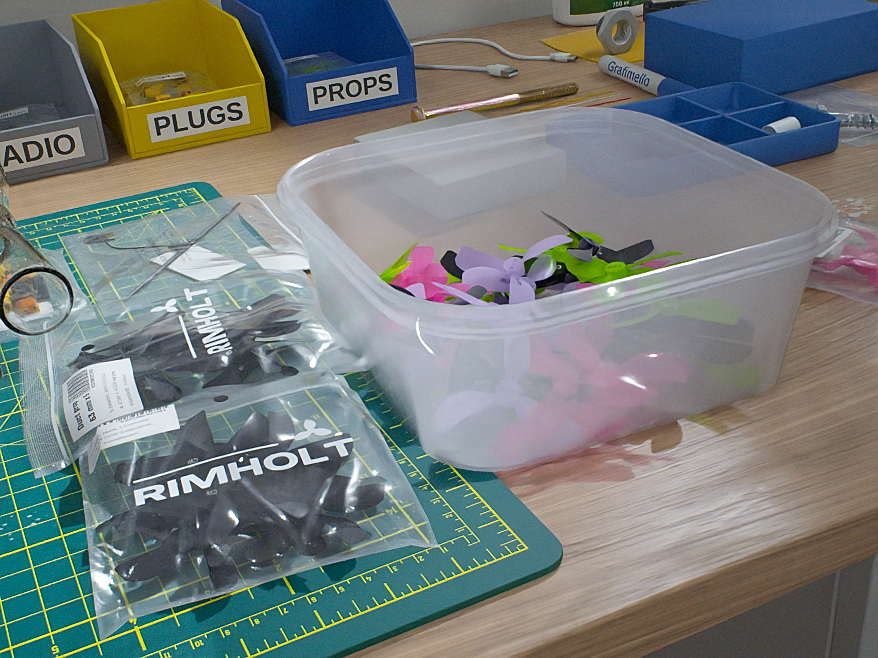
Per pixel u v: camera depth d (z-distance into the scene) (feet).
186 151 2.639
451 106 2.701
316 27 3.227
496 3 3.629
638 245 1.828
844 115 2.441
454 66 3.118
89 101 2.559
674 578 1.223
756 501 1.333
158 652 1.159
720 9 2.862
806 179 2.232
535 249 1.770
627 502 1.347
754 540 1.271
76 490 1.426
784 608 1.806
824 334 1.677
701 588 1.226
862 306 1.747
